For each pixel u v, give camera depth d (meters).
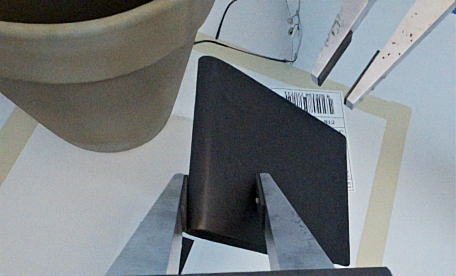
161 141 0.461
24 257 0.394
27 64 0.253
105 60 0.265
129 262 0.135
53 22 0.430
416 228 0.488
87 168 0.435
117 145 0.421
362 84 0.227
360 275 0.107
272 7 0.557
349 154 0.503
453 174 0.524
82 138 0.393
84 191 0.426
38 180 0.421
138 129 0.402
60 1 0.421
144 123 0.397
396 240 0.478
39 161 0.427
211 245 0.433
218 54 0.515
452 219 0.502
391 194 0.497
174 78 0.362
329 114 0.516
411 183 0.508
